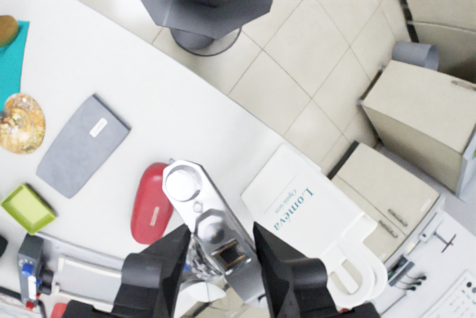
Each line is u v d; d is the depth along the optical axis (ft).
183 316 6.786
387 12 3.766
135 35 0.732
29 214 0.836
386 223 3.689
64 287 1.150
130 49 0.750
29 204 0.816
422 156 3.811
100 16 0.633
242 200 1.379
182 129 1.010
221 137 1.109
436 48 3.541
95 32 0.656
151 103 0.895
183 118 0.986
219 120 1.059
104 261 1.172
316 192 0.945
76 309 0.197
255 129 1.160
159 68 0.836
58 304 1.222
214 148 1.125
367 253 0.851
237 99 3.637
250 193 1.286
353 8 3.473
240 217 1.452
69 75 0.688
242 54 3.278
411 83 3.473
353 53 4.007
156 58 0.811
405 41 4.387
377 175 4.274
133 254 0.295
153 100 0.892
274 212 1.082
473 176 3.248
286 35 3.356
